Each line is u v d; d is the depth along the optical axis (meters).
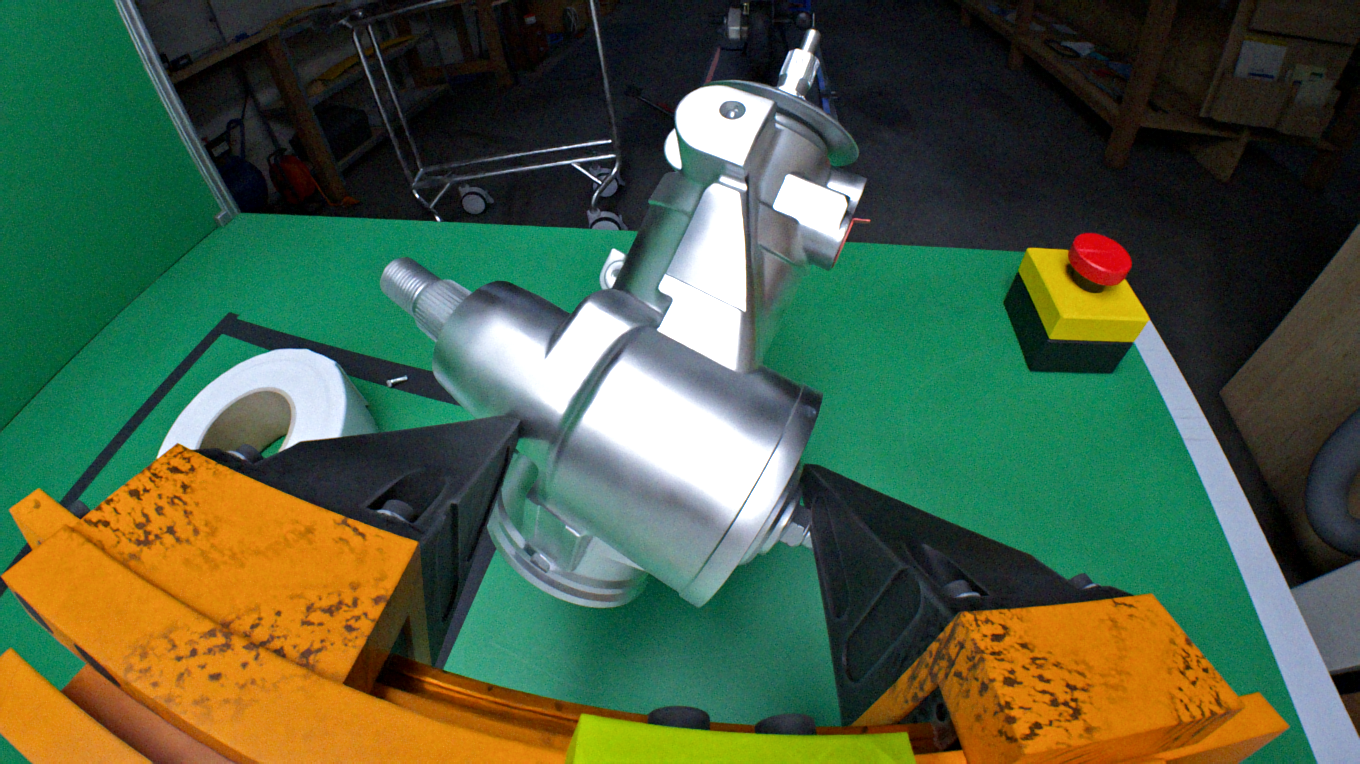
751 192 0.121
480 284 0.439
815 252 0.125
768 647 0.178
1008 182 1.481
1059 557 0.163
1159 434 0.184
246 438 0.306
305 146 2.169
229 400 0.296
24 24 0.375
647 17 4.317
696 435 0.096
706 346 0.113
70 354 0.458
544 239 0.477
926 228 1.391
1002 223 1.325
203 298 0.510
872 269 0.359
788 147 0.129
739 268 0.114
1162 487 0.162
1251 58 0.885
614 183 1.840
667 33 3.723
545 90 3.057
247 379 0.311
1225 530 0.131
